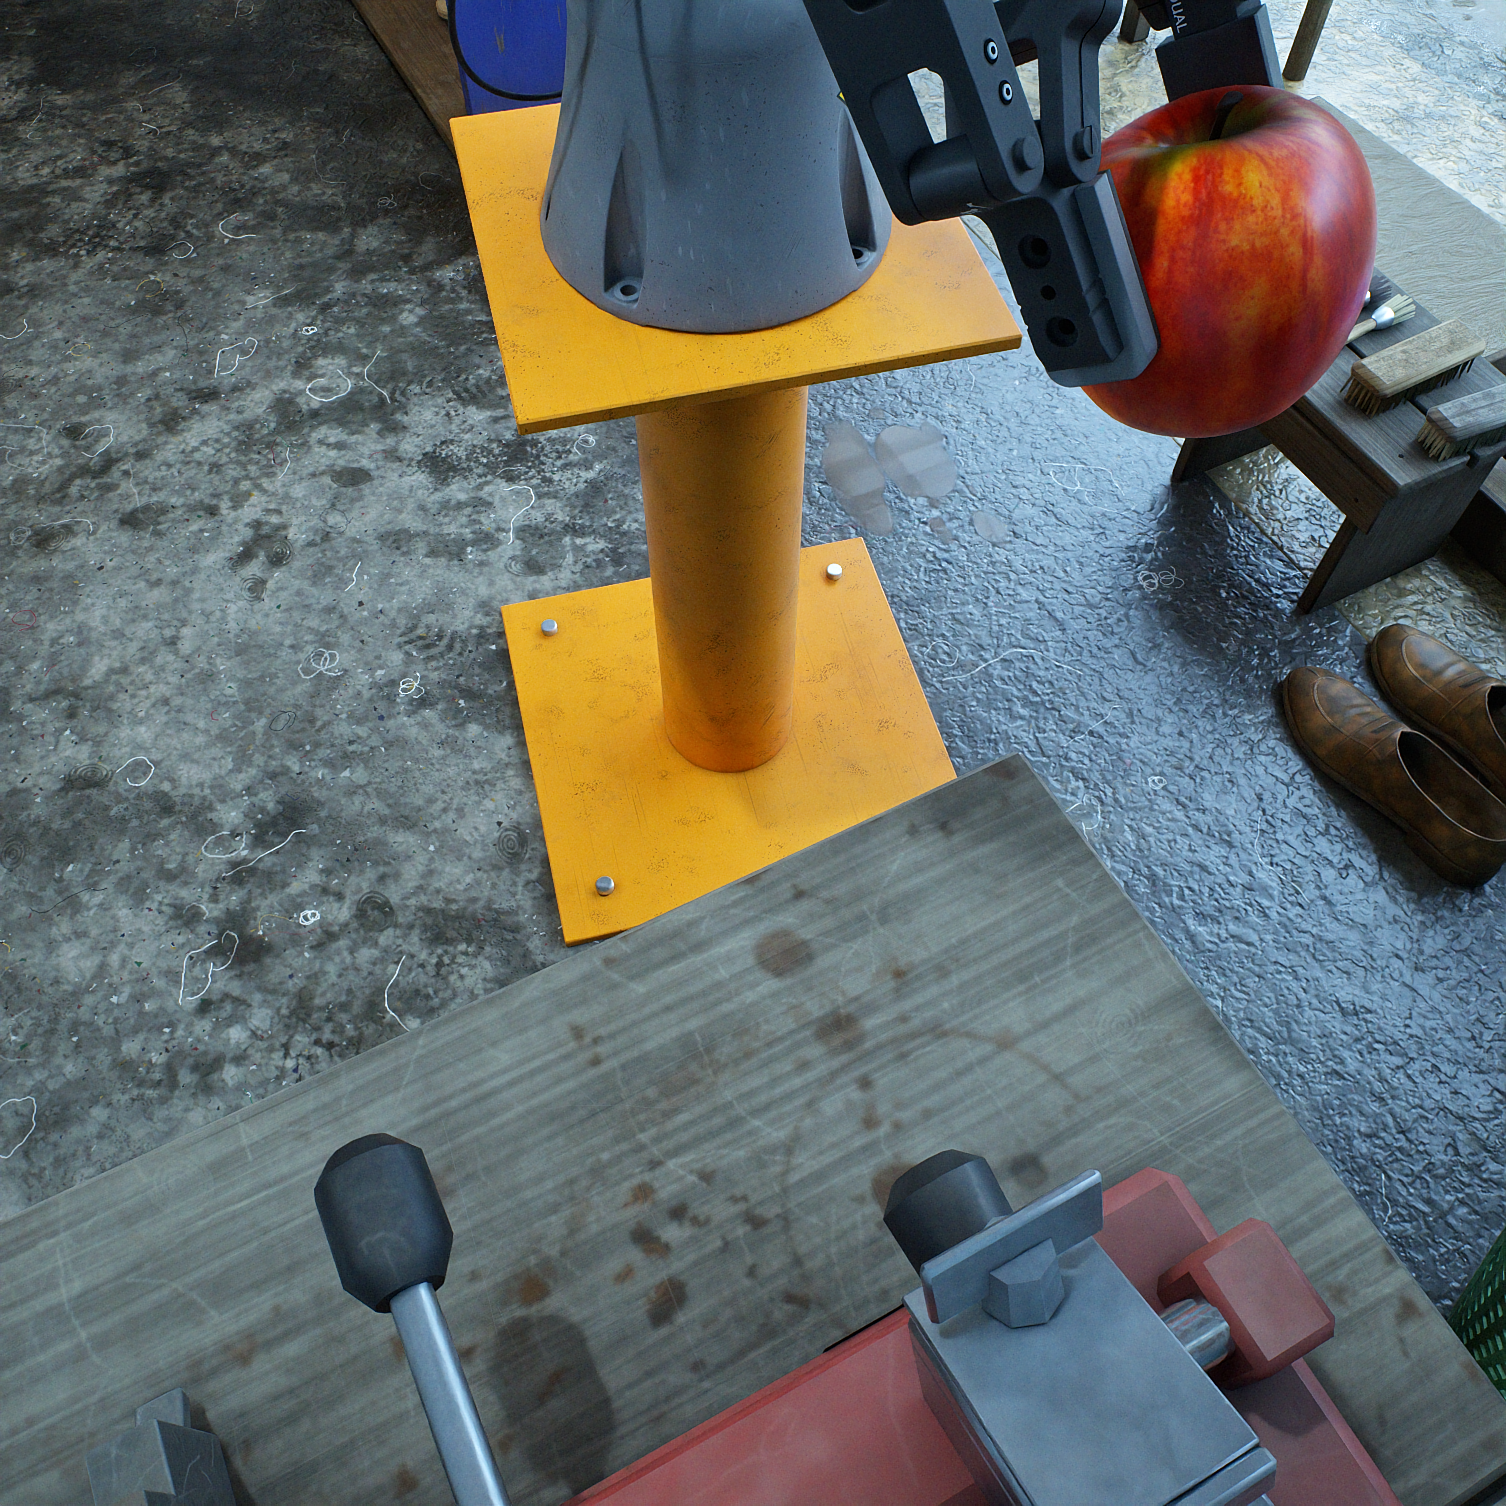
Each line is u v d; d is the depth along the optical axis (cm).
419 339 177.3
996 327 84.1
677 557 111.3
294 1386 36.0
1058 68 21.6
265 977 127.7
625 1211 38.5
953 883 44.3
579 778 138.6
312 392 171.7
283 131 202.8
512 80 167.3
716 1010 41.8
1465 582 155.0
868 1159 39.3
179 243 188.1
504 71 165.8
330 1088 40.4
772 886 44.2
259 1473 34.8
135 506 160.8
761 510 105.9
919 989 42.3
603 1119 39.9
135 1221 38.3
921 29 19.8
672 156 76.4
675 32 71.1
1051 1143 39.6
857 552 155.6
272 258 186.4
